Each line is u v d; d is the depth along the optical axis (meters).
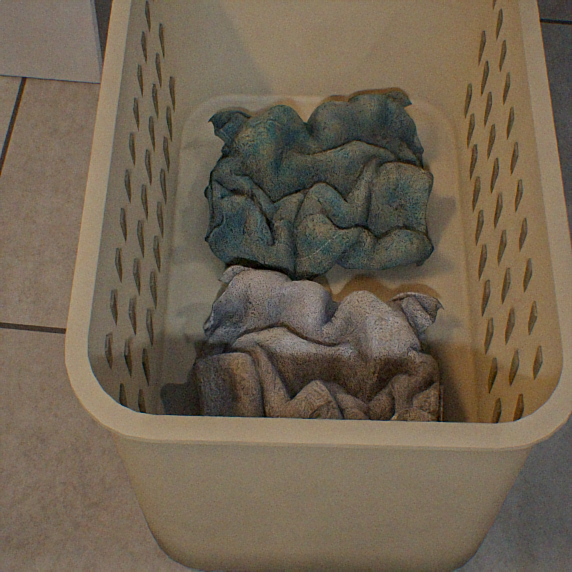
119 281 1.010
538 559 1.082
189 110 1.360
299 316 1.142
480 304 1.173
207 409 1.109
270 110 1.251
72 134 1.357
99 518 1.100
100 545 1.086
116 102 1.030
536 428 0.859
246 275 1.148
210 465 0.913
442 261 1.257
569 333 0.903
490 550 1.086
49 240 1.275
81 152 1.342
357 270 1.249
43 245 1.271
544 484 1.122
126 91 1.064
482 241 1.182
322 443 0.851
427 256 1.213
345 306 1.133
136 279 1.072
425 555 1.032
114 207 1.001
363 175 1.239
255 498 0.954
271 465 0.910
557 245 0.949
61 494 1.113
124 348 1.020
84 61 1.375
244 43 1.335
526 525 1.100
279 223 1.214
